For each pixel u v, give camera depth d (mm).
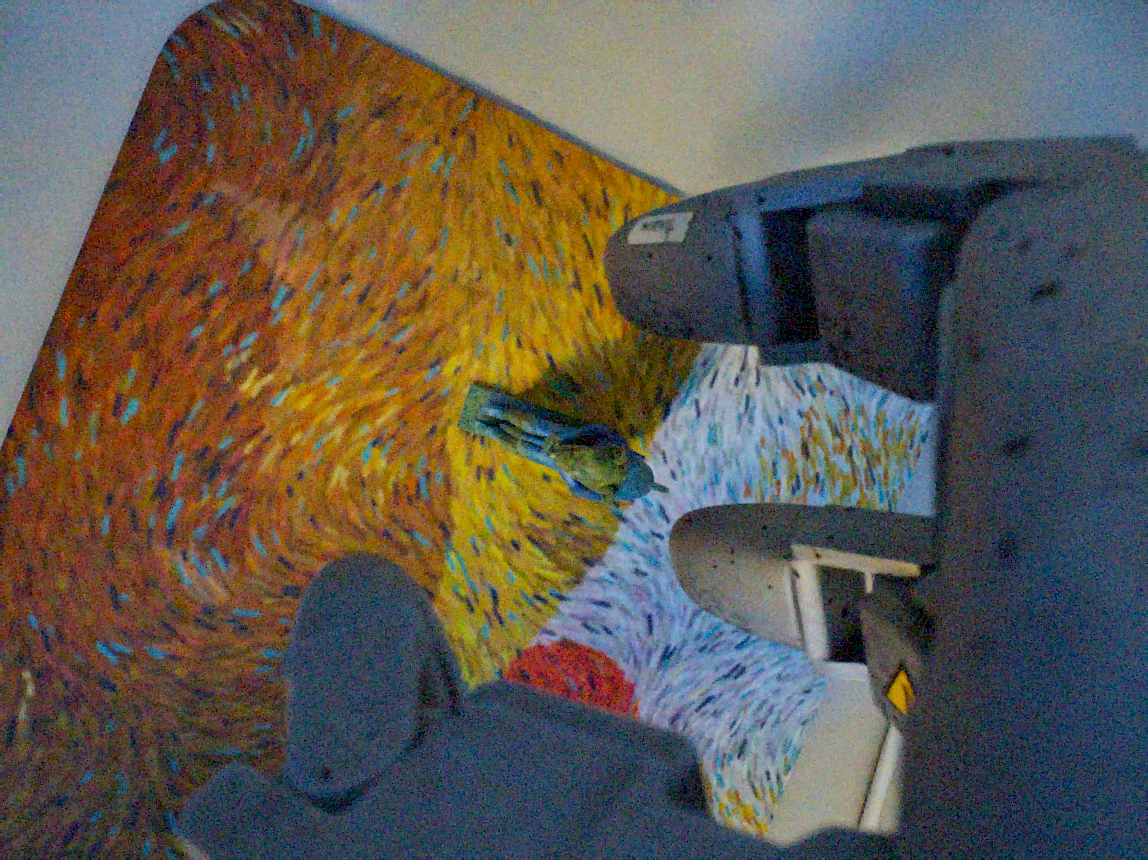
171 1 205
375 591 99
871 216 99
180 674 222
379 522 232
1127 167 62
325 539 229
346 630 88
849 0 258
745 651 272
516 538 245
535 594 249
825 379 269
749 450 264
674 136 247
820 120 260
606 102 240
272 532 224
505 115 229
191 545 219
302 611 97
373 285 224
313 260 219
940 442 55
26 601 209
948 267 88
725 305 125
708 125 250
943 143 116
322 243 219
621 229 141
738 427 262
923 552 127
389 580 103
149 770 222
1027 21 278
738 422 262
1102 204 57
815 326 129
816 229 104
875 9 261
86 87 202
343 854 60
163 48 203
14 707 211
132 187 205
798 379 266
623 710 262
